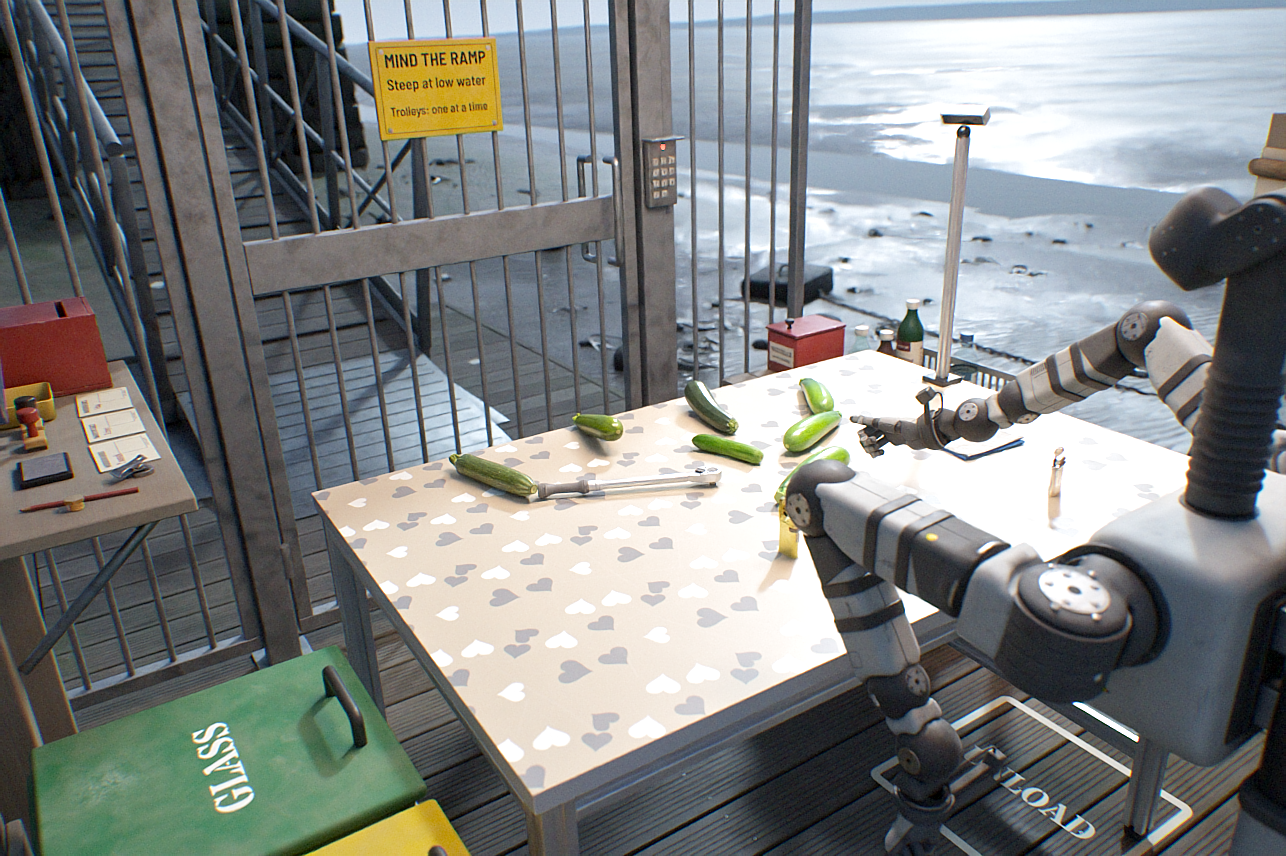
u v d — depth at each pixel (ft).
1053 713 7.512
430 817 3.528
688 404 6.445
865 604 3.476
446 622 4.254
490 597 4.432
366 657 5.879
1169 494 3.287
